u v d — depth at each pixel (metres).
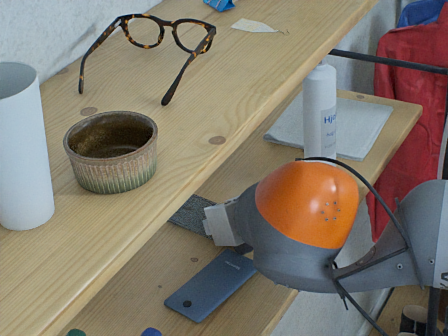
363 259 1.031
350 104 1.638
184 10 1.229
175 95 1.011
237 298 1.203
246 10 1.212
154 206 0.821
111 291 1.236
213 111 0.971
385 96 1.998
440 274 0.988
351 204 1.030
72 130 0.868
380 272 1.007
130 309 1.200
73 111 0.996
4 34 0.993
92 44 1.064
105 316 1.192
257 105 0.975
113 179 0.831
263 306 1.185
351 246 2.443
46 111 1.001
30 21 1.027
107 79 1.060
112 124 0.894
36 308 0.710
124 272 1.270
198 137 0.925
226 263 1.256
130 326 1.171
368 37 2.160
